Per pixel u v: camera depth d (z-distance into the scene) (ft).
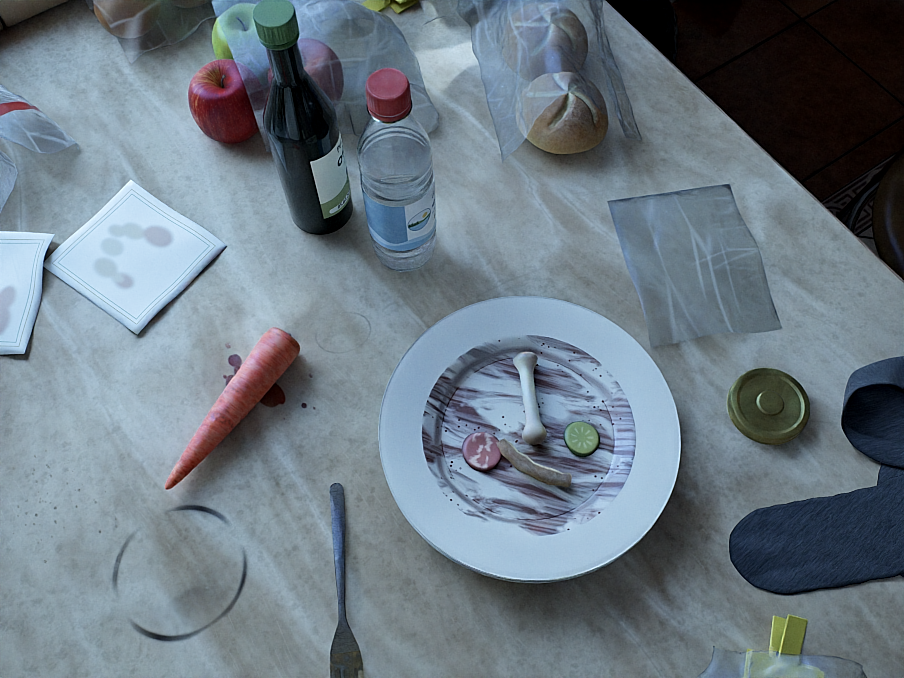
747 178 2.925
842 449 2.503
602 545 2.288
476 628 2.294
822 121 6.345
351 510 2.435
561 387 2.540
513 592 2.334
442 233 2.838
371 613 2.312
